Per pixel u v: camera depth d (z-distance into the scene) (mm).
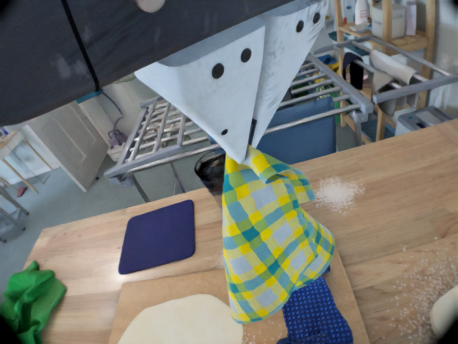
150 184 2289
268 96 104
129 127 2970
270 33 80
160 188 2197
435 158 499
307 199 180
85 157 2642
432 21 1019
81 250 616
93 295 499
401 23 1100
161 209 639
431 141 538
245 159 142
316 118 710
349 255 412
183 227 569
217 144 752
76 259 596
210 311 392
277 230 187
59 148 2304
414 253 375
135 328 401
